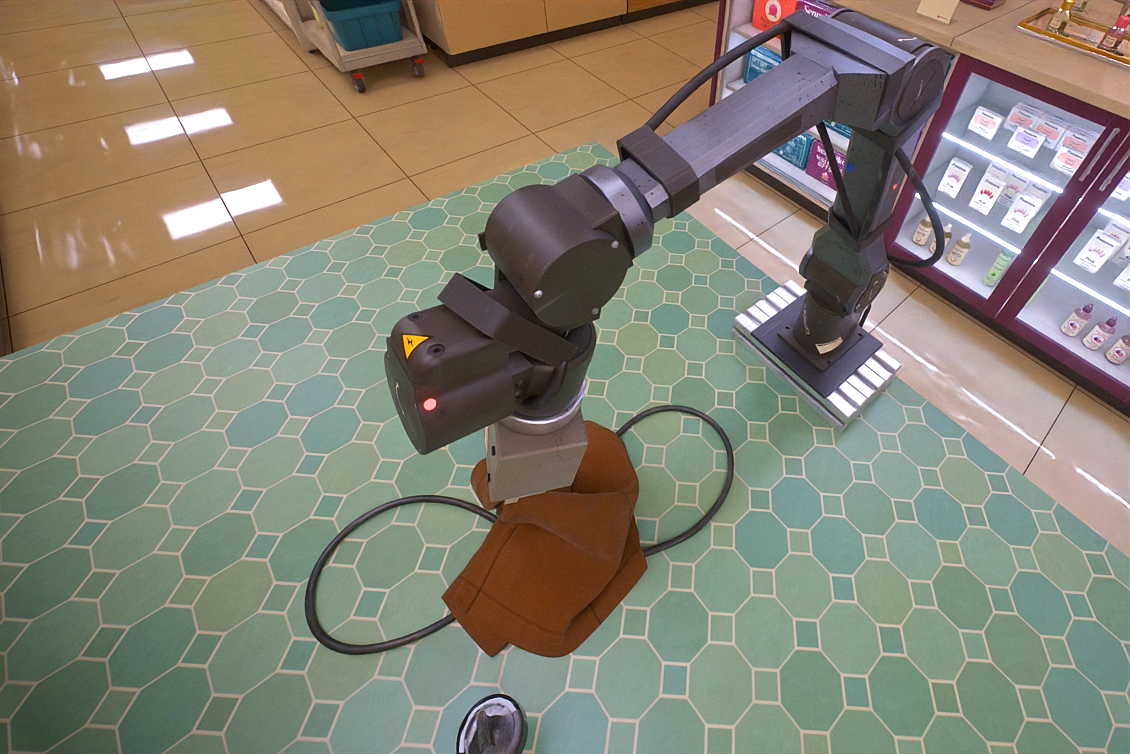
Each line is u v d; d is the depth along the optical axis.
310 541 0.532
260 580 0.505
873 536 0.584
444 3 2.744
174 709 0.437
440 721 0.447
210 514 0.541
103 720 0.429
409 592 0.509
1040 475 1.577
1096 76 1.412
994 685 0.499
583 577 0.515
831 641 0.512
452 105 2.738
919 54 0.360
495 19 2.973
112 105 2.472
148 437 0.590
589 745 0.444
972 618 0.537
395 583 0.513
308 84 2.757
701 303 0.802
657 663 0.488
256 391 0.639
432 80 2.901
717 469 0.622
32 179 2.077
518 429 0.339
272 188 2.166
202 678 0.452
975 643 0.521
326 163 2.311
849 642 0.513
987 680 0.501
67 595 0.484
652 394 0.685
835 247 0.582
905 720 0.475
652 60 3.323
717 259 0.873
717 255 0.880
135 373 0.641
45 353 0.649
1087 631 0.538
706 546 0.562
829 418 0.671
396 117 2.614
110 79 2.624
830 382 0.667
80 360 0.647
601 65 3.211
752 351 0.737
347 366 0.674
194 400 0.624
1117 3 1.911
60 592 0.485
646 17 3.785
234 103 2.573
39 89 2.509
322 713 0.444
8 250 1.822
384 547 0.534
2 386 0.615
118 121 2.389
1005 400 1.755
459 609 0.493
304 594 0.501
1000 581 0.564
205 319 0.704
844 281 0.599
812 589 0.542
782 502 0.602
